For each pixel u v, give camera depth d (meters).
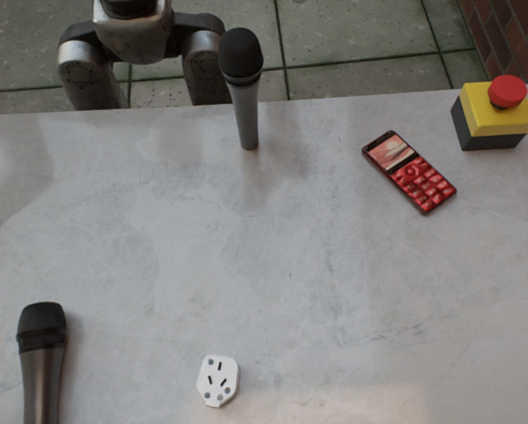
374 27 1.794
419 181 0.550
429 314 0.487
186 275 0.516
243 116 0.524
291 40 1.779
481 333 0.477
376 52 1.734
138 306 0.502
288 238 0.533
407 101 0.621
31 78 1.730
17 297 0.512
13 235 0.547
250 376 0.464
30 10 1.901
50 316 0.460
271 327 0.486
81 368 0.474
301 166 0.579
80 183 0.578
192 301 0.502
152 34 0.775
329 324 0.486
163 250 0.531
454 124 0.597
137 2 0.740
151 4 0.765
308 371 0.465
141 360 0.475
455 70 1.680
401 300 0.495
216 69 0.836
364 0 1.866
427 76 1.672
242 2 1.886
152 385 0.464
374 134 0.598
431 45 1.739
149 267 0.522
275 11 1.859
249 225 0.543
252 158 0.587
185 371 0.469
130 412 0.453
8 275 0.524
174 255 0.528
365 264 0.515
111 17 0.760
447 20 1.797
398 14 1.822
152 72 1.726
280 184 0.568
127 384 0.465
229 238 0.535
